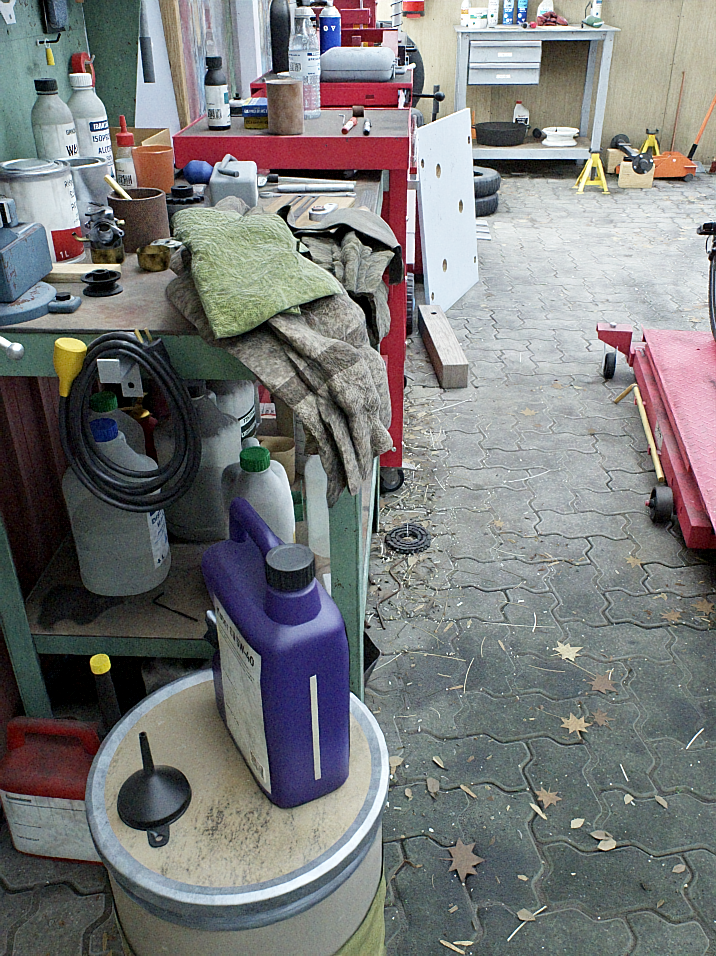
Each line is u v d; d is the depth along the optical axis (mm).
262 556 875
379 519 2249
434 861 1386
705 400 2457
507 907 1322
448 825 1444
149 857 887
